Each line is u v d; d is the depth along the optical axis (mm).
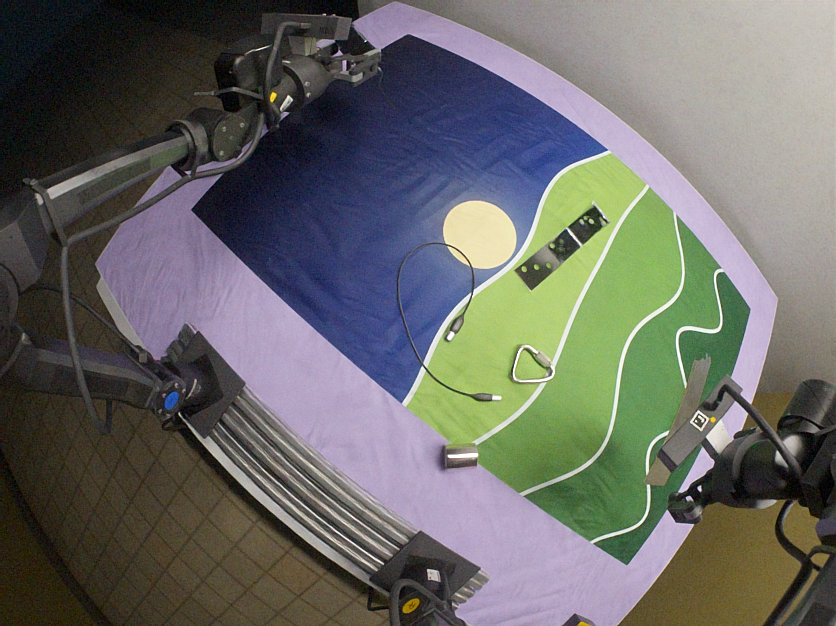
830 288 400
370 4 798
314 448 495
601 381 516
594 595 442
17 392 137
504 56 647
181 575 1194
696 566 644
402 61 634
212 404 471
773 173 394
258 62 246
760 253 555
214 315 531
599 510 476
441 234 556
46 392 170
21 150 1742
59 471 1253
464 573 428
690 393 508
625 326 532
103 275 545
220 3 1982
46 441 1282
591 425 503
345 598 1216
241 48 233
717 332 532
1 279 102
